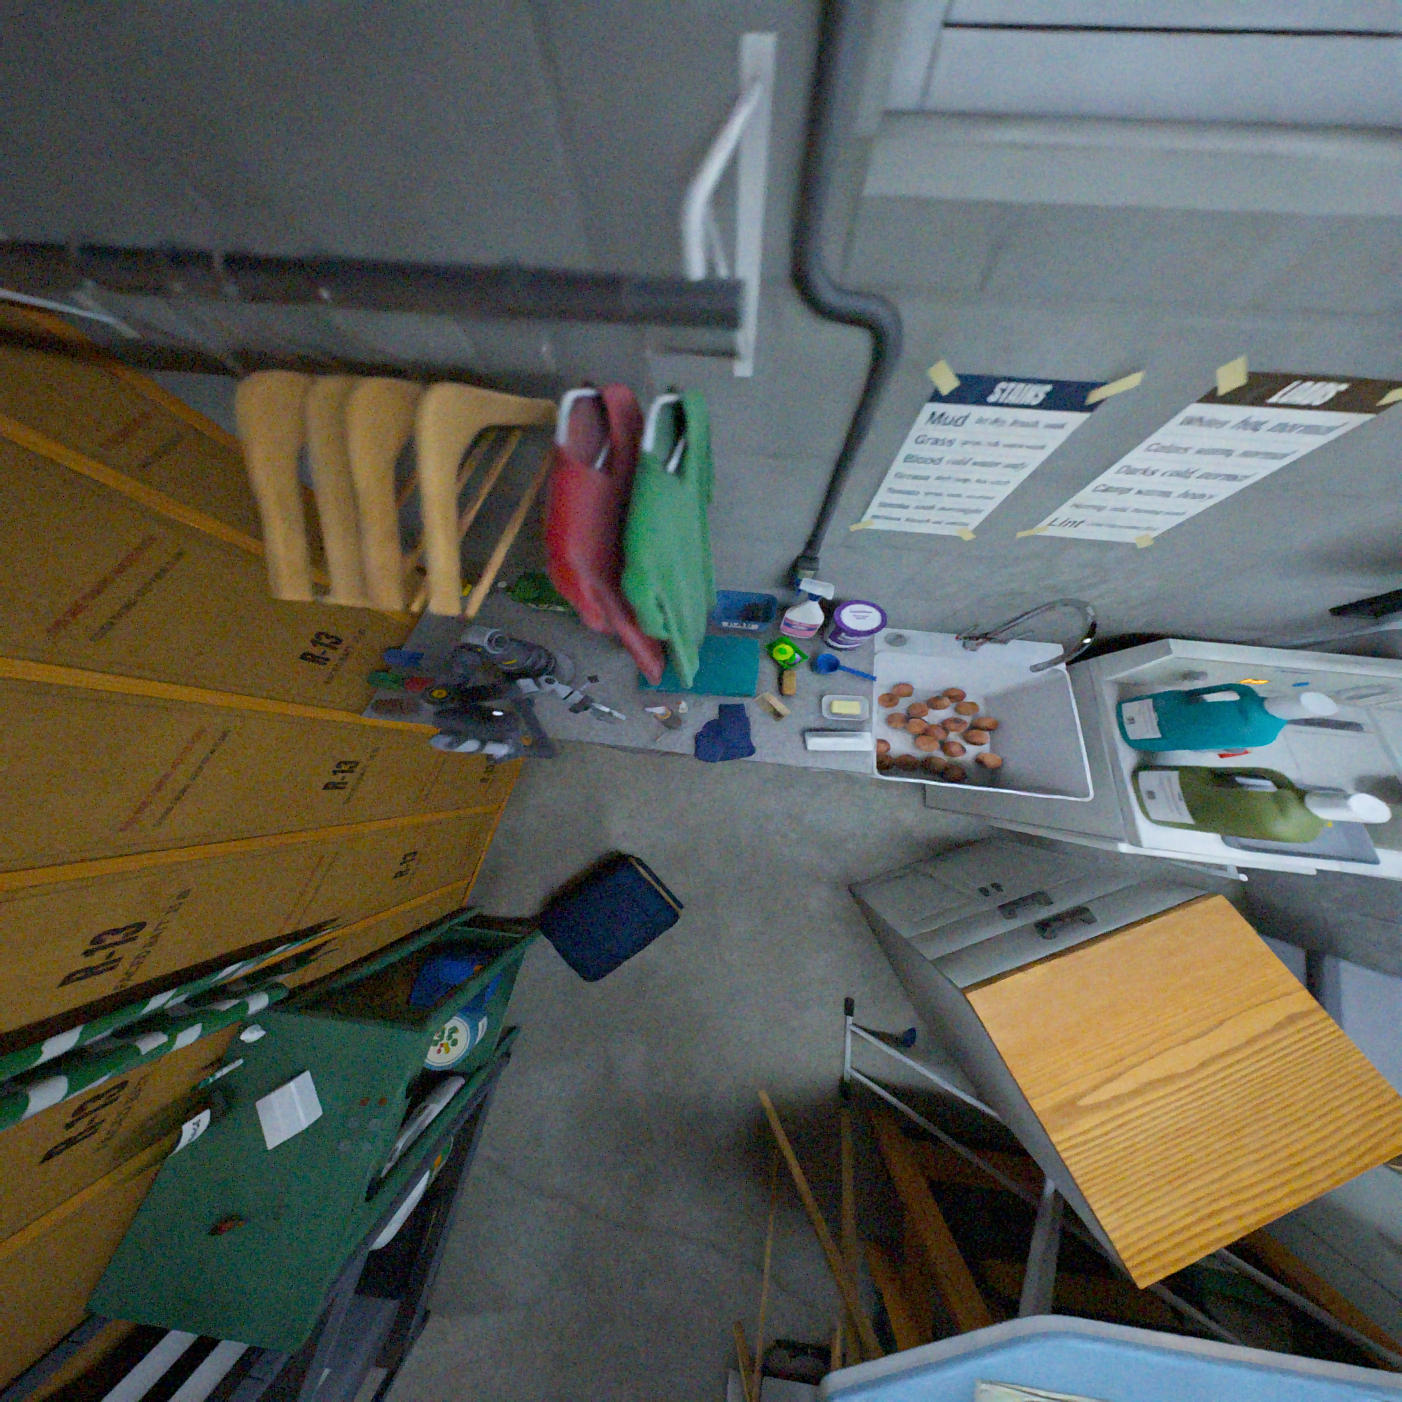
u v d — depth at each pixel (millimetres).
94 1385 691
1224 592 764
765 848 1607
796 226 326
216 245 214
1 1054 533
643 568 311
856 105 265
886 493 605
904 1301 1029
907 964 1179
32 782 518
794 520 695
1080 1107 726
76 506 513
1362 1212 923
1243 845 795
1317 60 264
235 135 310
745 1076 1312
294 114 296
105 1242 671
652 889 1392
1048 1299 730
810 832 1633
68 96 300
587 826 1643
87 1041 593
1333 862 785
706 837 1625
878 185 298
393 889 1156
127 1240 680
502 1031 1362
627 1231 1166
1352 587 709
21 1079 530
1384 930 1210
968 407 458
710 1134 1253
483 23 250
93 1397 692
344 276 218
